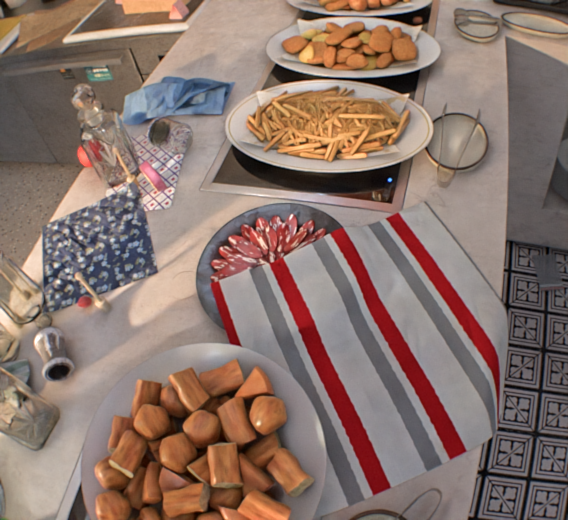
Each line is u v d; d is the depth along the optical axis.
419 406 0.704
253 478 0.635
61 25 1.883
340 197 0.943
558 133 1.380
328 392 0.739
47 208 2.431
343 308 0.789
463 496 0.621
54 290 0.930
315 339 0.773
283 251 0.877
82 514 0.679
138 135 1.154
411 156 0.935
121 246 0.963
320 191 0.960
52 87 1.968
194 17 1.595
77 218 1.031
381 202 0.923
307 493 0.620
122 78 1.833
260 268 0.859
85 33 1.704
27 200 2.503
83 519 0.674
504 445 1.474
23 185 2.585
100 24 1.717
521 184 1.604
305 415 0.680
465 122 1.001
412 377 0.730
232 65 1.256
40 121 2.189
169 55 1.347
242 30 1.358
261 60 1.248
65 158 2.391
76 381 0.813
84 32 1.708
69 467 0.726
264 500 0.593
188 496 0.611
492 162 0.938
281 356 0.772
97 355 0.836
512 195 1.659
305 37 1.218
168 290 0.888
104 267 0.941
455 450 0.659
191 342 0.823
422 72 1.124
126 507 0.618
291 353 0.772
